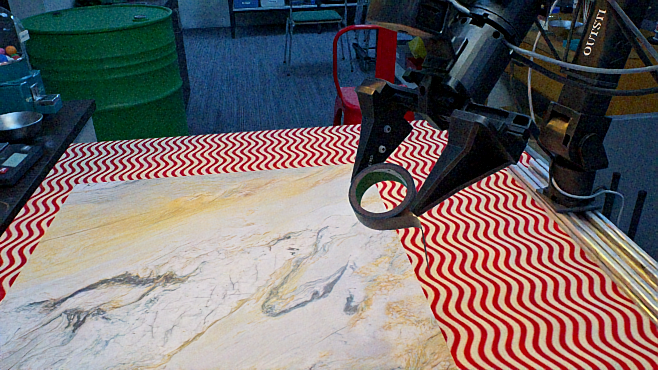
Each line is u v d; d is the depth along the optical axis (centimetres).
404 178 43.9
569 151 75.2
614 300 66.1
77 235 81.3
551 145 78.2
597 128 75.2
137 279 71.3
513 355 58.4
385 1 38.1
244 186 94.3
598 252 71.8
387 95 46.6
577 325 62.3
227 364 57.8
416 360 57.7
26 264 74.9
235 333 61.9
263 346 60.0
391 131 47.8
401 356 58.3
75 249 77.9
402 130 48.8
